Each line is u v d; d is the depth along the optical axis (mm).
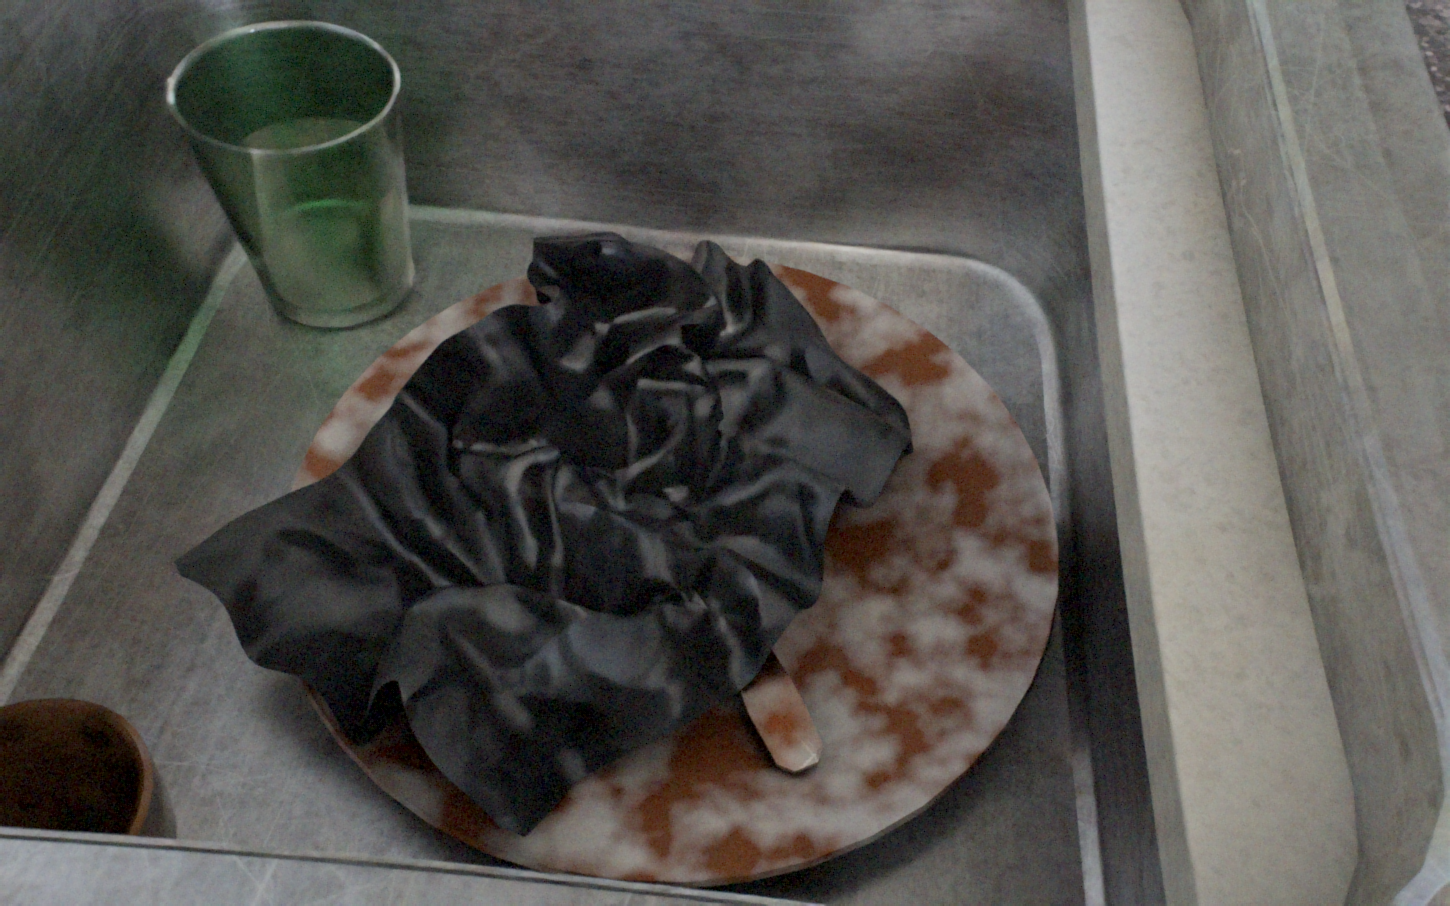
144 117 479
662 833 370
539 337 404
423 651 355
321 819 389
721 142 523
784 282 512
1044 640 409
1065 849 390
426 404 439
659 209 549
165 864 209
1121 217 365
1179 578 288
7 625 420
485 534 427
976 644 414
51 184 429
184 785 396
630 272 425
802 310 478
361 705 381
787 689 398
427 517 420
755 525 414
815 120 512
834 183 531
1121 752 385
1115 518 419
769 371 443
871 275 546
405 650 354
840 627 428
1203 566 291
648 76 506
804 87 502
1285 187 330
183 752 402
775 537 413
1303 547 291
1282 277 323
